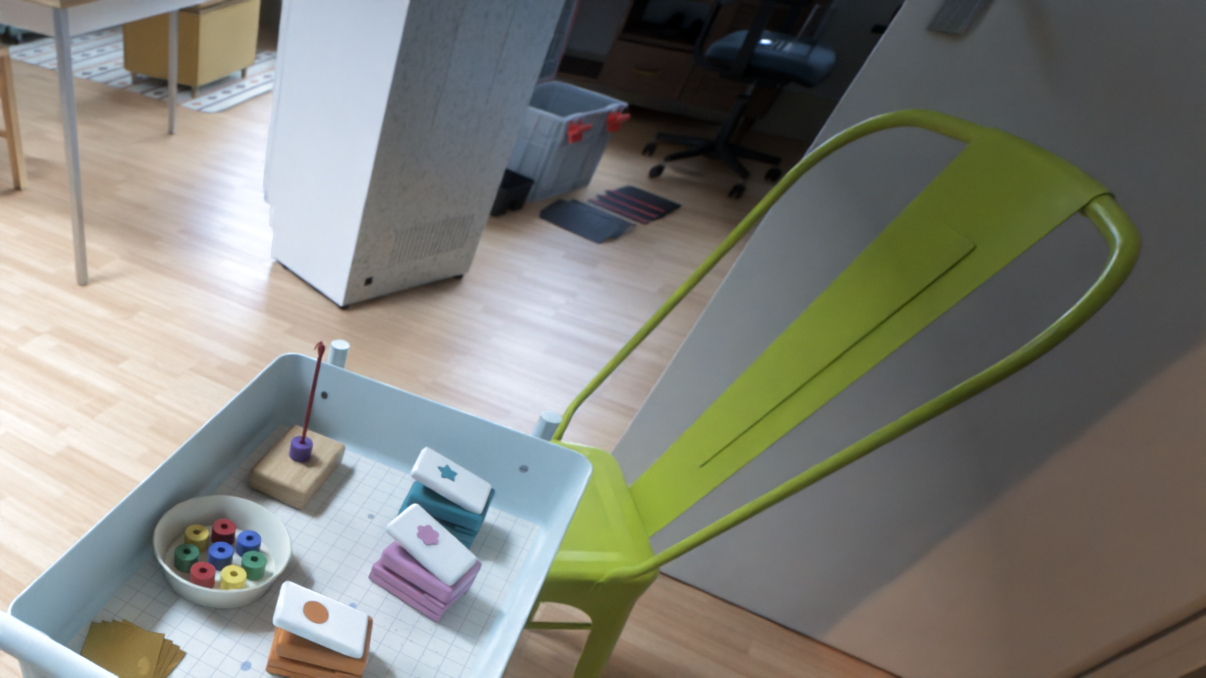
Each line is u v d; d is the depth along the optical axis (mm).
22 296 2301
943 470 1187
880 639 1413
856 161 1024
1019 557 1200
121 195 2841
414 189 2099
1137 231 564
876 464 1236
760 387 891
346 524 612
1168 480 1039
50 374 2024
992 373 599
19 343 2122
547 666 1430
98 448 1820
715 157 3147
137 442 1841
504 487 622
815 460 1287
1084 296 564
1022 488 1142
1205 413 978
